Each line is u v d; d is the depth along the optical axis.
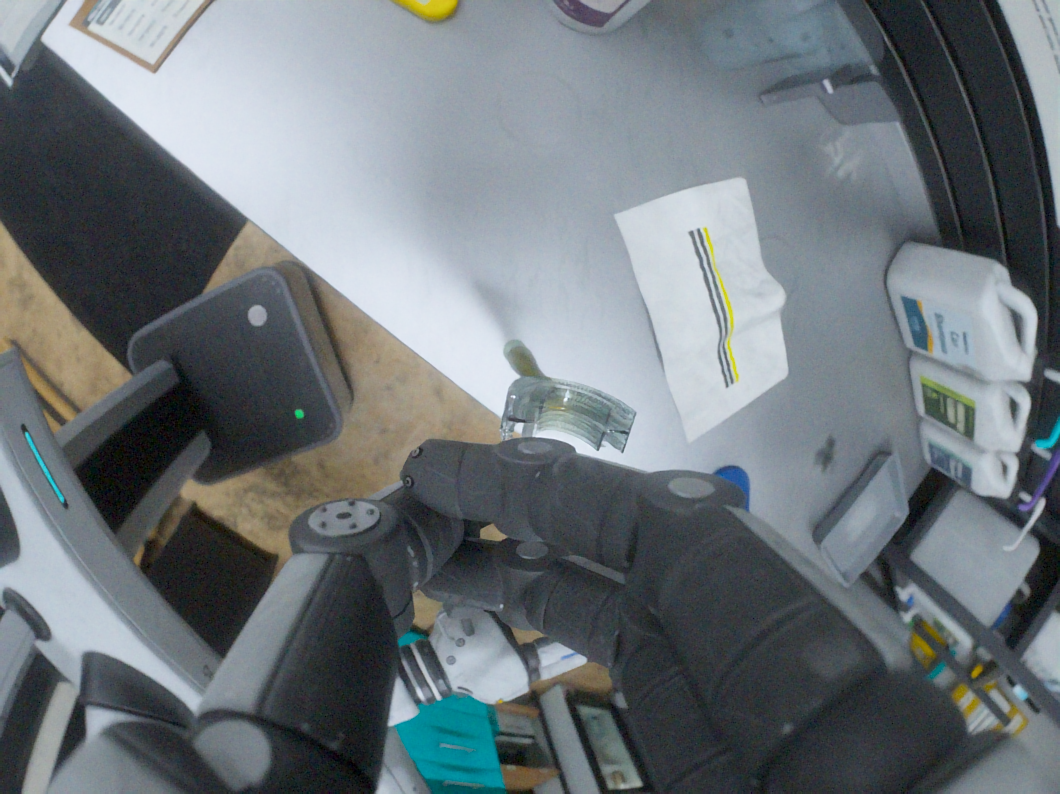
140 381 0.680
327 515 0.087
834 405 0.542
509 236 0.348
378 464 1.365
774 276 0.429
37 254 0.684
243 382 0.902
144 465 0.631
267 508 1.318
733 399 0.476
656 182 0.357
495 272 0.358
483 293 0.363
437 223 0.329
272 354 0.900
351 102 0.266
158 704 0.269
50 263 0.725
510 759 1.904
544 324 0.388
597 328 0.402
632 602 0.091
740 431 0.505
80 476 0.439
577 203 0.349
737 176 0.371
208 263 0.962
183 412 0.820
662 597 0.064
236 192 0.268
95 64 0.146
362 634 0.060
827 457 0.584
